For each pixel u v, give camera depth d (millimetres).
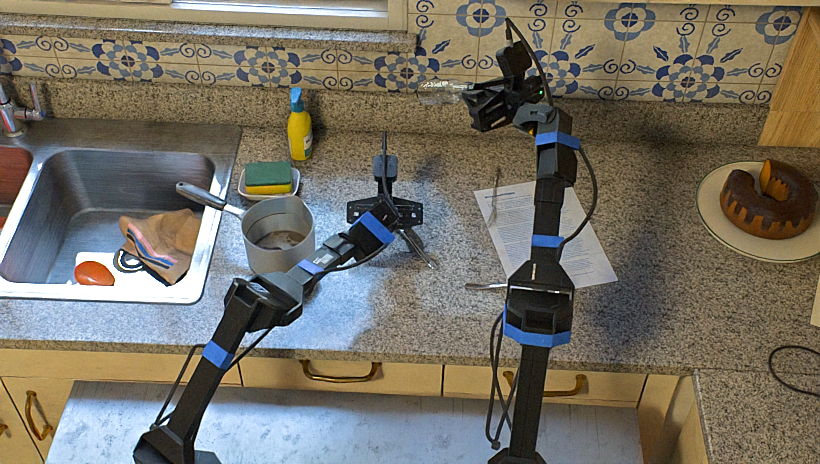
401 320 1798
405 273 1875
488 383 1875
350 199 2010
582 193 2032
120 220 2120
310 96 2089
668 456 2081
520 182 2052
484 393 1901
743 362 1747
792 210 1804
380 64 2045
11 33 1988
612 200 2019
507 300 1441
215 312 1804
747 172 1869
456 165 2085
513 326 1407
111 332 1771
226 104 2115
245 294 1535
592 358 1746
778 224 1808
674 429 2002
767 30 1950
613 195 2029
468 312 1813
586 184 2051
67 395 1961
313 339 1765
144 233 2093
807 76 1997
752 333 1791
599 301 1836
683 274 1885
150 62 2069
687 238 1949
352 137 2141
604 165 2091
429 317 1803
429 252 1913
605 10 1927
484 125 1585
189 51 2043
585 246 1930
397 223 1753
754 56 1996
